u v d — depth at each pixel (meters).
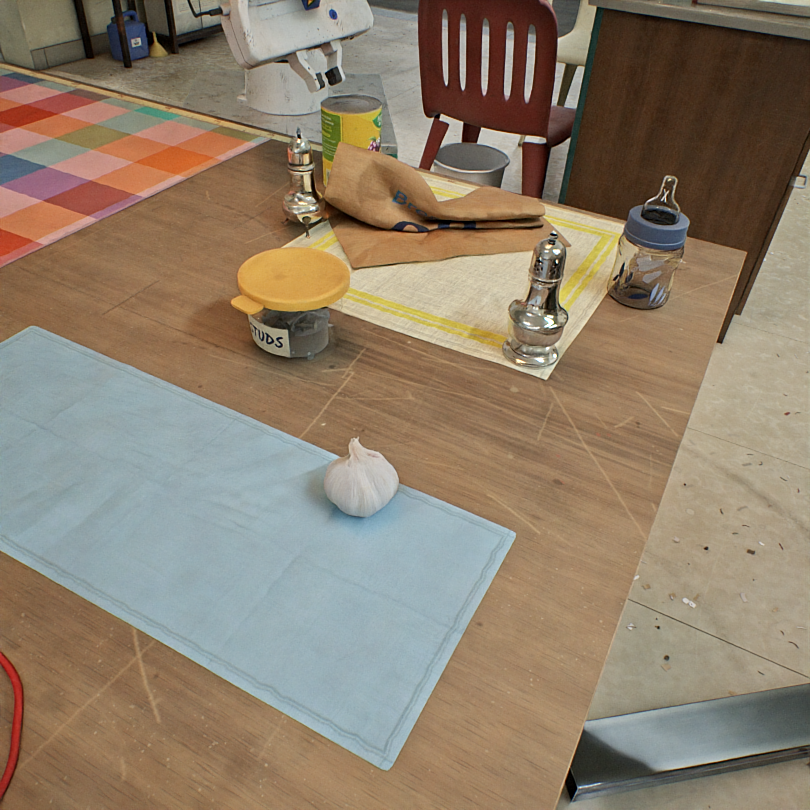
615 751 1.130
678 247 0.689
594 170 2.037
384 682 0.403
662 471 0.550
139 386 0.594
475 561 0.472
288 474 0.525
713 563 1.495
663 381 0.639
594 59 1.878
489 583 0.459
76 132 1.027
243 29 0.789
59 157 0.954
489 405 0.600
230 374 0.614
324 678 0.403
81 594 0.437
